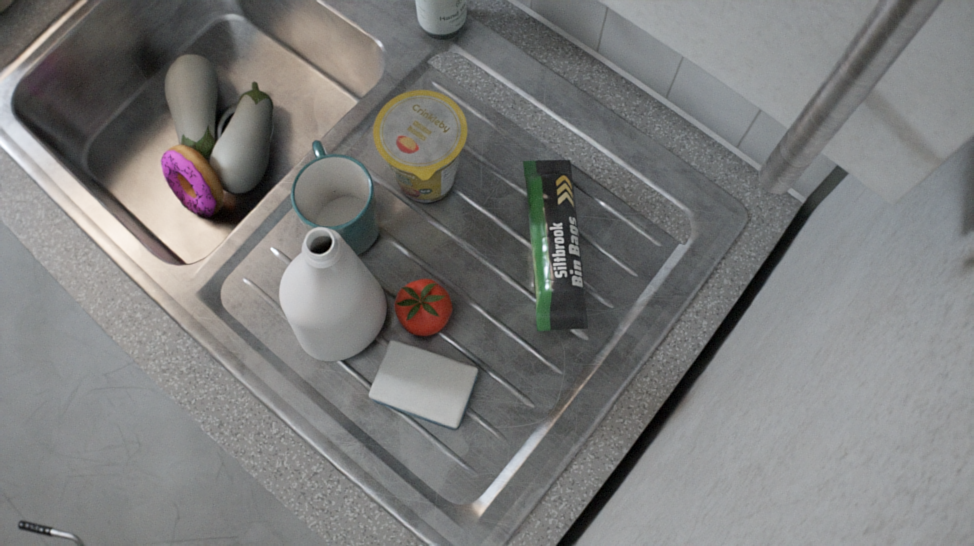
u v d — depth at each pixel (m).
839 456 0.248
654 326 0.792
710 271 0.812
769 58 0.259
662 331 0.789
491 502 0.734
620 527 0.568
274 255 0.822
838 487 0.230
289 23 1.035
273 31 1.094
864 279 0.392
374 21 0.914
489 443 0.759
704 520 0.357
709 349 0.892
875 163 0.261
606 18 0.833
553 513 0.733
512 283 0.811
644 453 0.763
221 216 1.015
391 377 0.747
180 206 1.020
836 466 0.244
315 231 0.620
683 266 0.814
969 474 0.157
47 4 0.932
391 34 0.908
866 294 0.366
